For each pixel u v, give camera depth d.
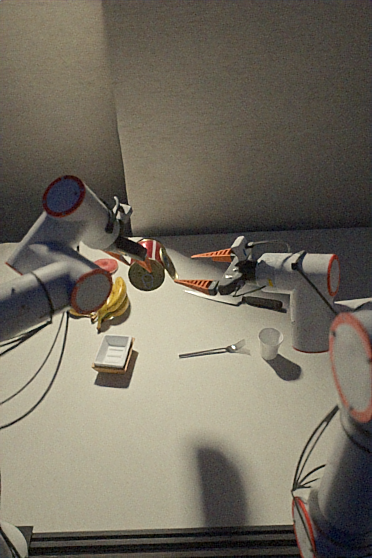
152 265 1.031
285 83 1.494
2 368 1.310
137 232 1.837
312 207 1.804
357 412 0.486
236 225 1.840
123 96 1.494
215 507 0.979
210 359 1.300
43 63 1.783
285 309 1.445
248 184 1.724
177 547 0.912
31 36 1.721
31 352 1.353
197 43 1.404
